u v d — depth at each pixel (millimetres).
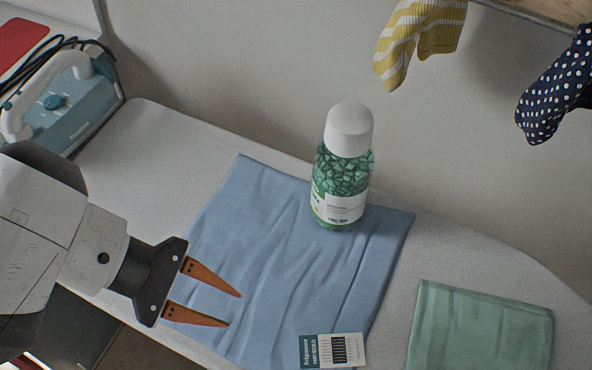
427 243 741
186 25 895
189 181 799
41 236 380
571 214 807
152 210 767
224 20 844
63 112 809
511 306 677
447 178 887
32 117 802
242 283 699
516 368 626
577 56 519
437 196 936
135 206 770
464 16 602
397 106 815
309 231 749
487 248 737
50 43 983
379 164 945
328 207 694
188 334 654
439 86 744
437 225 759
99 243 471
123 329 1564
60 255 390
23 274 356
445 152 842
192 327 660
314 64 829
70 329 1303
